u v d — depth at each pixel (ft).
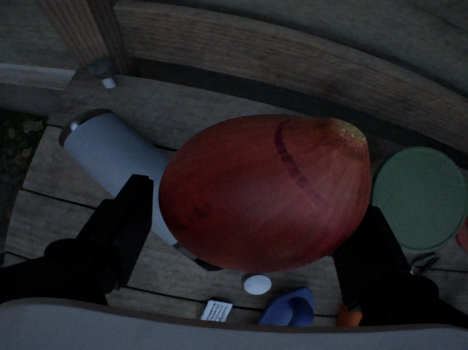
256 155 0.259
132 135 1.039
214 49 1.095
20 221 1.164
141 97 1.280
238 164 0.261
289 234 0.257
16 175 3.714
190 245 0.307
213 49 1.096
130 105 1.271
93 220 0.287
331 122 0.261
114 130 1.008
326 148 0.251
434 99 1.027
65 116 1.229
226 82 1.887
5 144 3.719
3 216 3.636
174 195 0.295
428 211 0.988
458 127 1.196
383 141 1.413
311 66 1.075
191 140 0.321
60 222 1.191
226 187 0.260
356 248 0.329
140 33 1.029
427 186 0.996
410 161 0.993
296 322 1.017
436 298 0.220
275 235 0.257
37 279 0.205
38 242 1.168
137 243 0.322
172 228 0.316
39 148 1.202
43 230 1.176
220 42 1.027
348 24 0.952
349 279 0.320
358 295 0.286
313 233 0.261
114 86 1.258
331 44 0.919
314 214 0.253
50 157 1.207
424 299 0.219
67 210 1.200
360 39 1.027
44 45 1.555
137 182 0.319
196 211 0.275
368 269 0.287
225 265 0.310
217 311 1.206
